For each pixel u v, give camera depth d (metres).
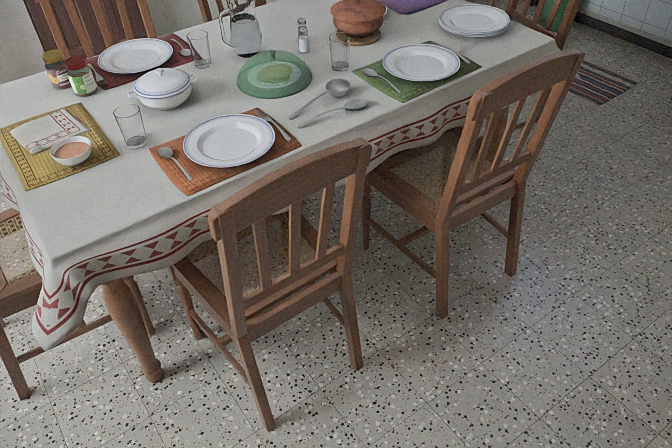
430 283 2.189
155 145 1.623
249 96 1.806
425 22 2.168
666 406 1.791
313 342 2.006
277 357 1.965
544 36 2.052
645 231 2.361
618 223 2.401
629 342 1.968
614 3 3.567
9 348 1.725
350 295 1.711
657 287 2.142
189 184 1.484
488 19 2.128
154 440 1.759
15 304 1.655
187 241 1.463
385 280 2.207
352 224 1.470
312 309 2.114
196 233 1.474
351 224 1.467
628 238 2.335
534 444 1.714
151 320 2.099
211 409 1.829
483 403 1.817
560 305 2.094
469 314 2.076
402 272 2.235
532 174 2.658
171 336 2.043
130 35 2.350
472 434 1.742
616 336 1.987
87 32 3.219
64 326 1.318
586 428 1.746
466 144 1.536
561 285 2.163
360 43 2.032
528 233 2.373
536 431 1.743
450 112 1.851
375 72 1.875
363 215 2.198
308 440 1.744
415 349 1.973
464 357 1.943
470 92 1.875
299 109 1.715
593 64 3.394
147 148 1.613
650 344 1.959
